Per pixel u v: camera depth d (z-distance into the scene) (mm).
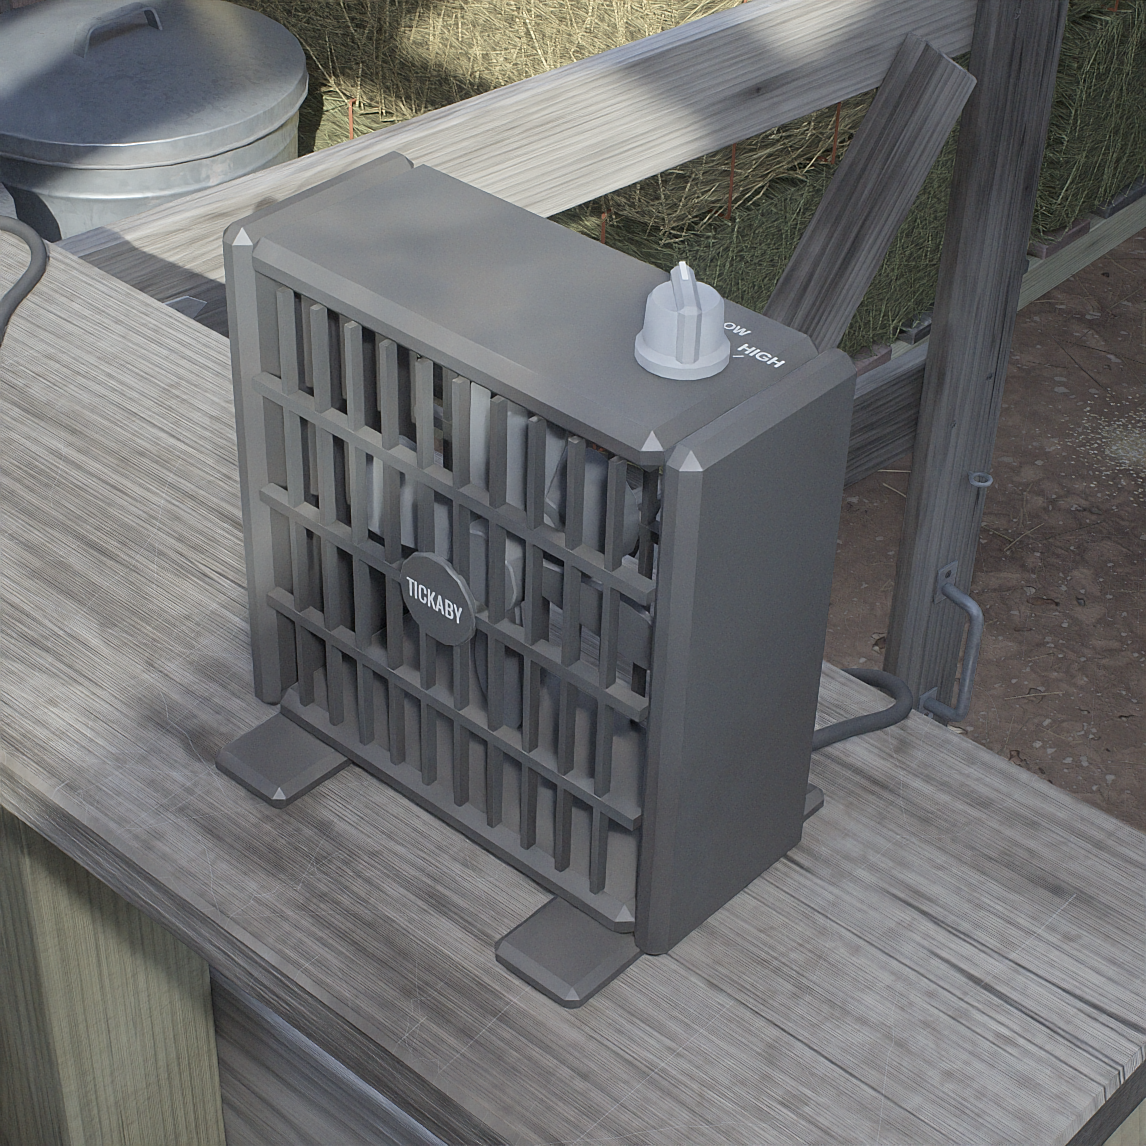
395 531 629
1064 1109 605
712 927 656
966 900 667
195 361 899
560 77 1386
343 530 646
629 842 654
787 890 669
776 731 624
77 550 795
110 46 2834
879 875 675
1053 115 3419
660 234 2784
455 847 680
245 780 692
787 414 554
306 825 686
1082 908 666
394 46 2979
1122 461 3266
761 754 623
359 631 660
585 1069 612
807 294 1627
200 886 663
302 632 682
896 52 1596
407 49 2962
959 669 2870
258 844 678
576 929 641
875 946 651
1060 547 3090
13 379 884
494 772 645
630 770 680
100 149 2685
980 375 1845
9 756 707
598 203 2905
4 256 963
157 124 2712
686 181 2788
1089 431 3327
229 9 2993
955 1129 598
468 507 597
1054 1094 609
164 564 790
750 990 636
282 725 709
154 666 745
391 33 2971
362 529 639
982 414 1876
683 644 565
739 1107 602
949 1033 625
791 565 589
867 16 1554
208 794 695
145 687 736
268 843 679
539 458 571
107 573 785
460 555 610
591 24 2719
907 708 720
